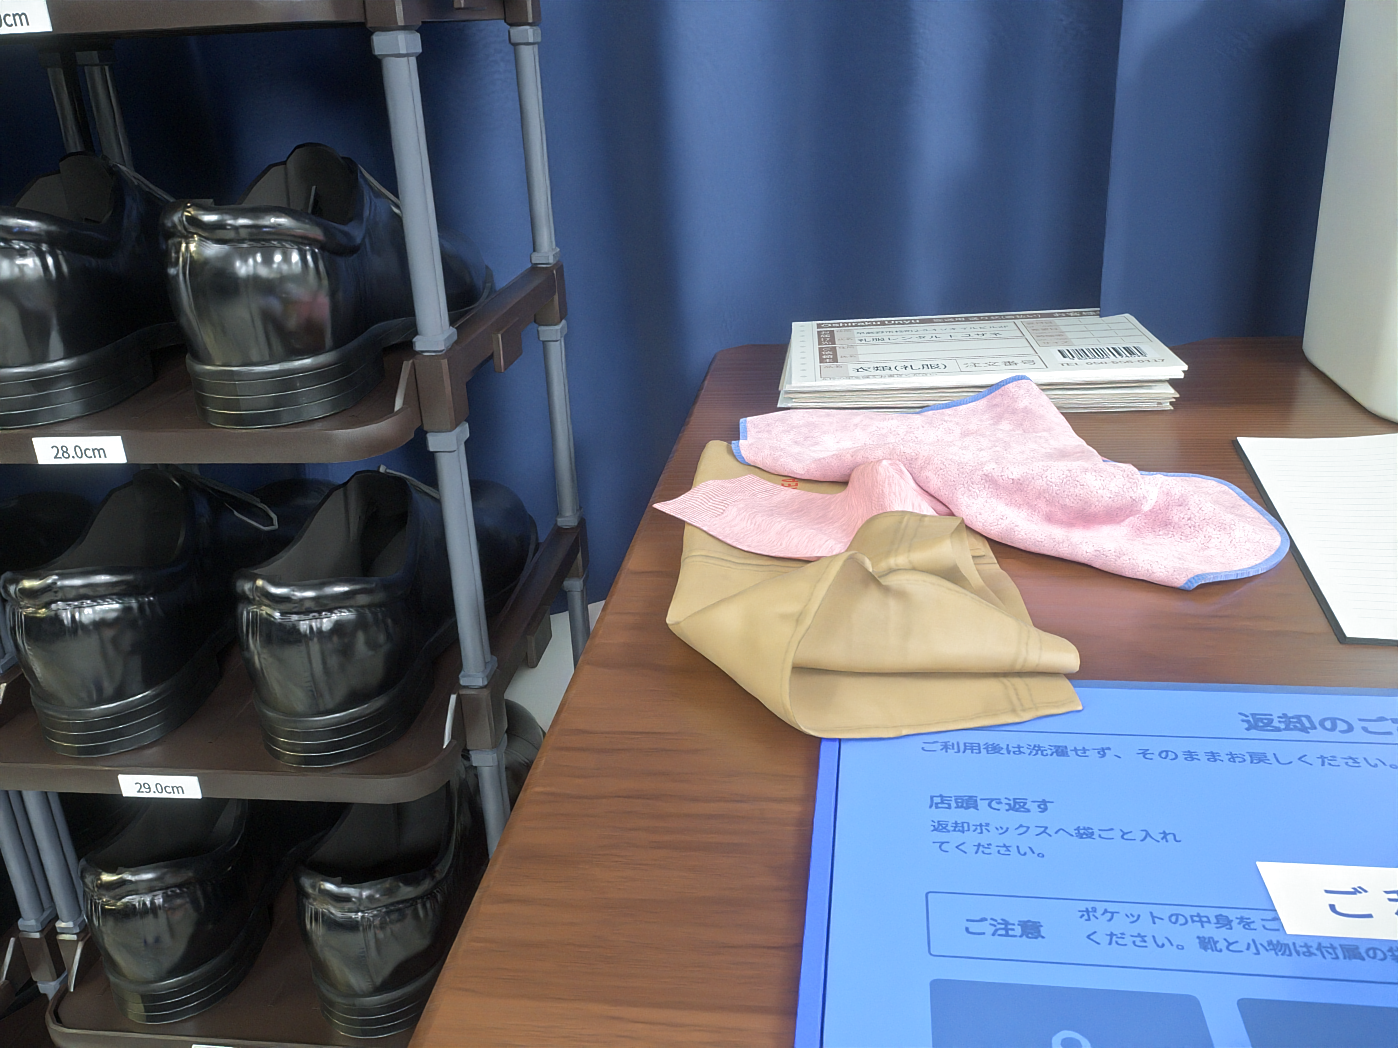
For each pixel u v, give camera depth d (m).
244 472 1.009
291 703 0.624
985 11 0.755
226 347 0.554
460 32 0.792
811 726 0.378
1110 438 0.632
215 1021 0.726
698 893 0.317
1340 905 0.298
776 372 0.779
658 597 0.482
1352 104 0.665
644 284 0.861
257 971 0.764
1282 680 0.402
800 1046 0.264
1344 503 0.531
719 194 0.802
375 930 0.680
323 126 0.859
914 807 0.343
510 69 0.813
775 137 0.824
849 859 0.324
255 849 0.781
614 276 0.883
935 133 0.762
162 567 0.662
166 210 0.546
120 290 0.621
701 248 0.810
